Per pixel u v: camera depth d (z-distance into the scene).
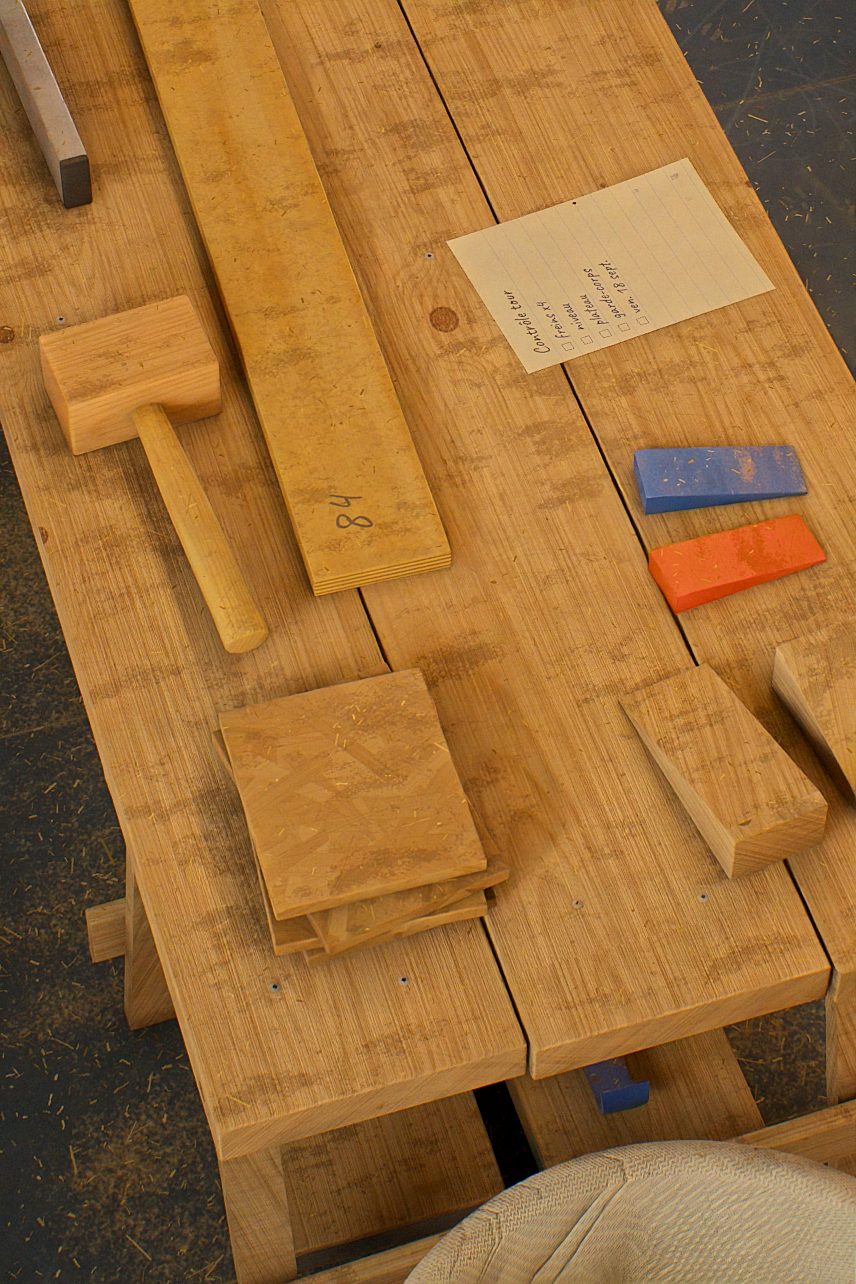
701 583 2.366
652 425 2.489
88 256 2.595
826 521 2.430
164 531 2.412
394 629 2.357
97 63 2.741
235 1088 2.111
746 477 2.444
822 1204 2.035
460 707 2.313
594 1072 2.868
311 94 2.721
